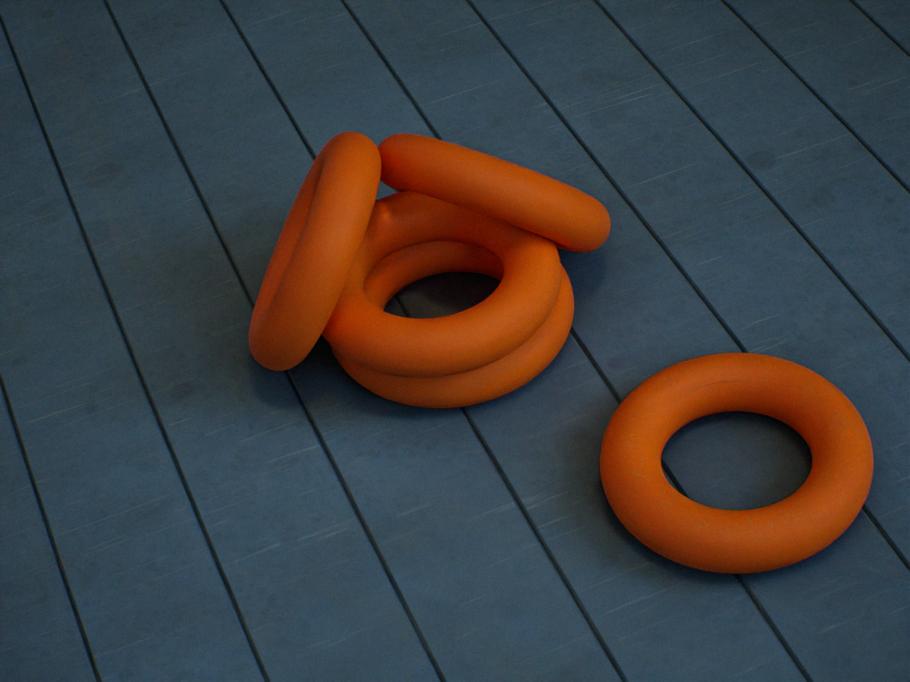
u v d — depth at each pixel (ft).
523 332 3.326
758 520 3.025
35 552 3.300
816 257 3.631
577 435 3.361
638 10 4.318
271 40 4.398
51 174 4.115
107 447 3.473
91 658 3.116
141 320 3.723
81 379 3.617
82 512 3.359
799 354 3.444
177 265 3.834
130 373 3.613
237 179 4.020
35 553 3.298
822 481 3.071
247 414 3.495
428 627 3.083
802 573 3.072
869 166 3.815
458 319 3.302
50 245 3.932
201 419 3.499
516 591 3.117
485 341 3.290
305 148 4.072
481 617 3.086
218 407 3.518
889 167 3.808
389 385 3.405
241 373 3.578
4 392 3.622
